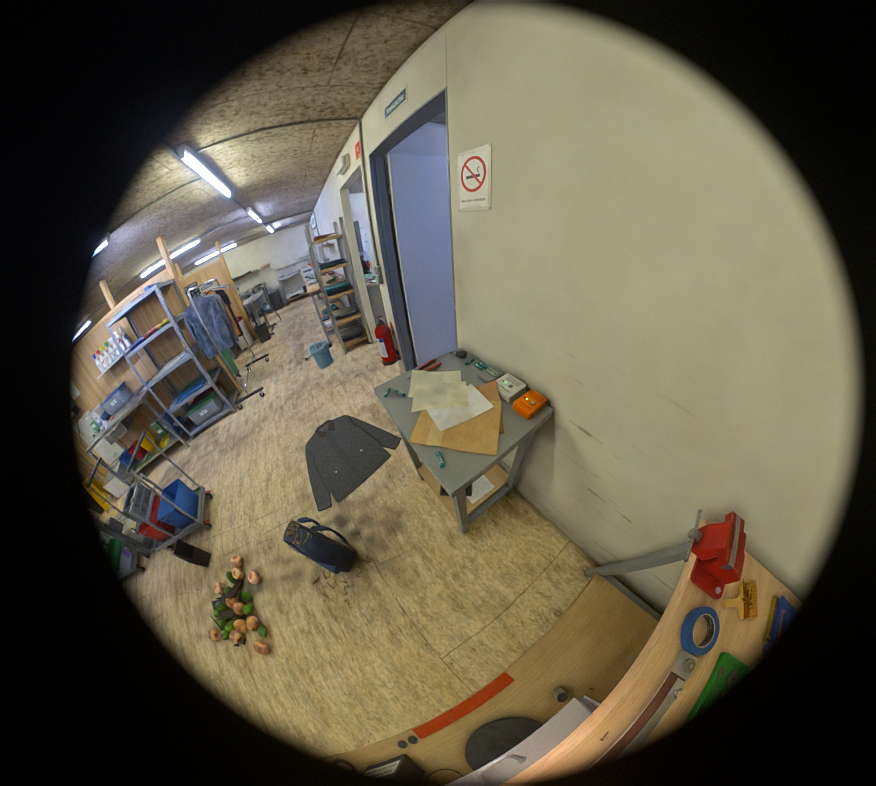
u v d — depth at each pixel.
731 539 0.203
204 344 1.342
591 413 0.635
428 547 1.079
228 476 1.246
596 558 0.922
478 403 0.770
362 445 1.604
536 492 1.142
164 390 1.213
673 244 0.263
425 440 0.658
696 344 0.311
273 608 0.630
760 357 0.196
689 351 0.329
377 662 0.550
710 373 0.302
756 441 0.230
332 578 0.871
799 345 0.116
